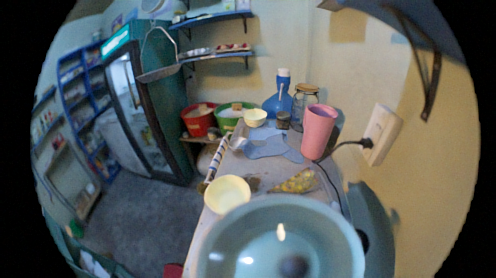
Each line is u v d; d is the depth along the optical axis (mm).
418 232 69
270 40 866
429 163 90
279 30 809
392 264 87
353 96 361
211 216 338
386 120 189
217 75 1079
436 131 77
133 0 493
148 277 455
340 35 368
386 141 193
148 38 547
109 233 615
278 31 815
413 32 52
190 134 1134
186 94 1153
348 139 400
